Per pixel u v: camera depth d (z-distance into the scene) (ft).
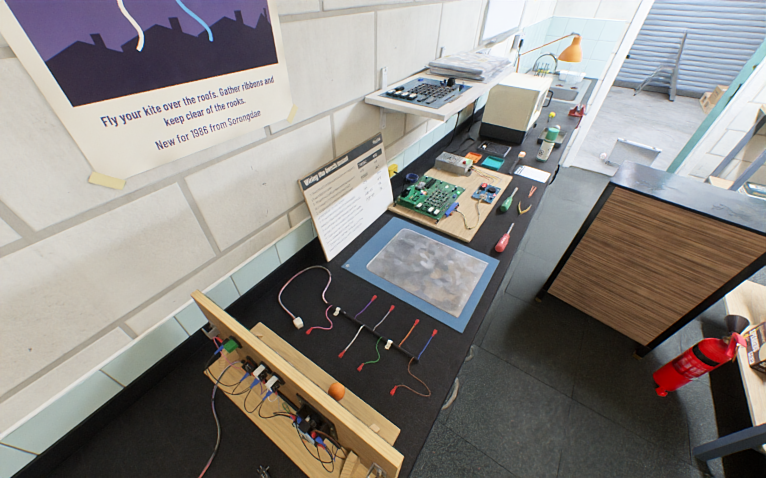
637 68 18.388
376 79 3.168
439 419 4.811
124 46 1.432
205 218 2.150
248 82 2.011
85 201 1.547
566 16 8.939
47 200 1.426
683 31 16.557
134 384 2.149
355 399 2.209
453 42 4.320
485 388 5.179
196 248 2.187
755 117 7.953
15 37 1.163
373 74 3.087
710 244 4.079
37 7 1.178
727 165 8.757
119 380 2.063
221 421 2.135
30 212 1.394
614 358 5.610
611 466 4.375
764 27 15.030
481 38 5.026
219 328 2.207
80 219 1.561
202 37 1.686
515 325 6.114
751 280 7.091
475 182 4.541
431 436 4.634
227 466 1.942
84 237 1.602
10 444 1.672
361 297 2.962
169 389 2.294
